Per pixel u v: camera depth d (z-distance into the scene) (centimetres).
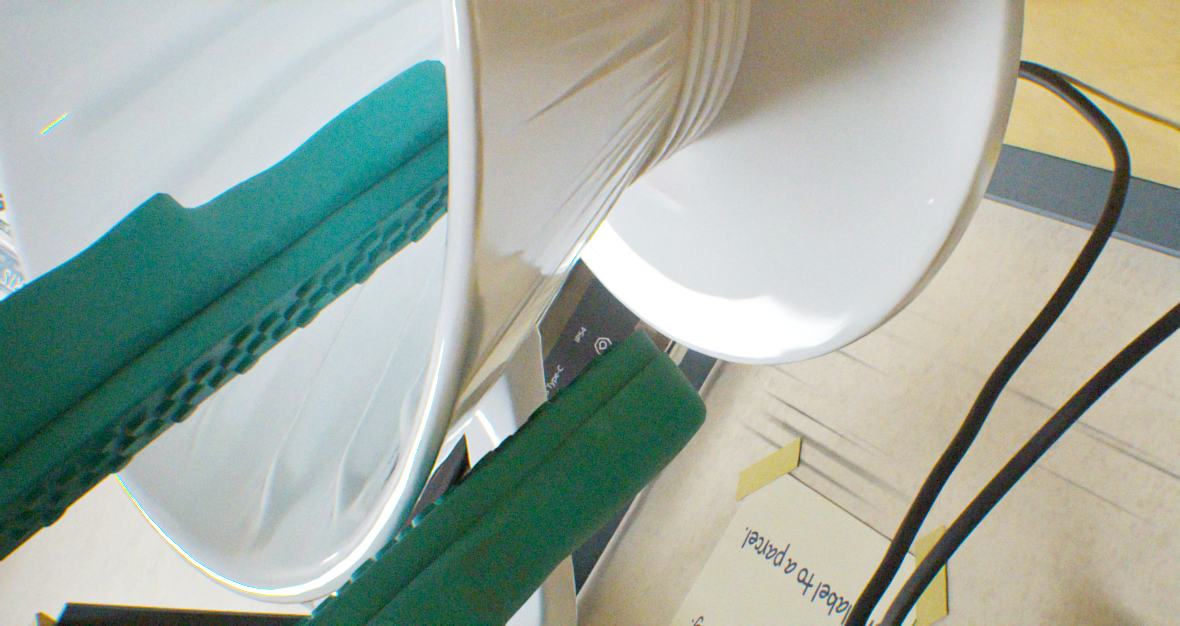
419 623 15.3
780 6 22.1
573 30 17.0
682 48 20.8
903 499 90.1
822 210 23.3
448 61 14.8
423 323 20.9
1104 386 64.9
